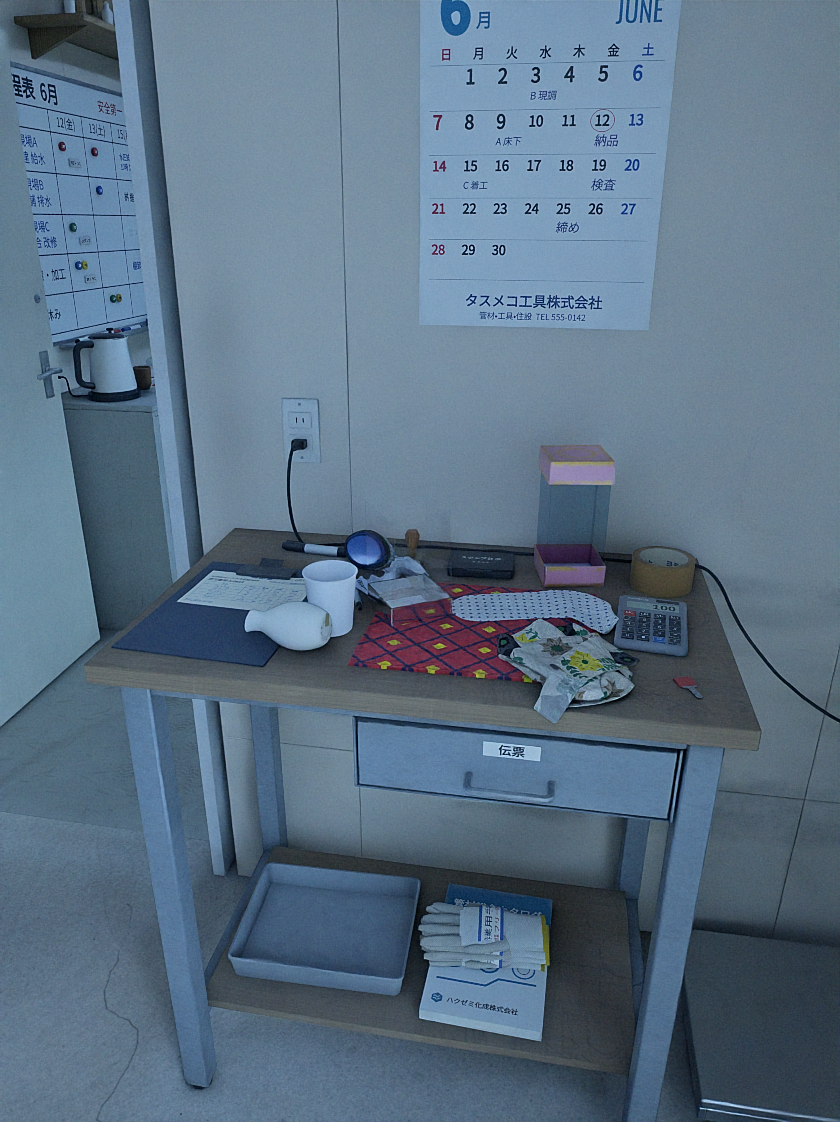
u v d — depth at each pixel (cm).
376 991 143.4
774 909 170.9
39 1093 144.6
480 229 130.9
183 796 221.6
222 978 146.5
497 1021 136.2
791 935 172.6
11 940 176.2
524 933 145.6
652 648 112.4
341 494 152.9
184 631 117.9
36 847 203.0
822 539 140.1
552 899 164.1
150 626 119.3
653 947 116.1
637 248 127.8
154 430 279.0
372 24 123.0
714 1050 144.0
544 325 134.7
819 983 156.8
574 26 118.1
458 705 101.4
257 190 135.1
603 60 119.1
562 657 105.7
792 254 124.6
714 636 117.4
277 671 108.0
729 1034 146.9
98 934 178.0
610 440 140.3
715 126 120.1
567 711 99.3
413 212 132.1
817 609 144.9
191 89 130.9
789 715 153.6
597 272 130.2
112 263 323.3
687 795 103.9
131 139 134.8
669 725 97.2
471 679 106.3
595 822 170.6
